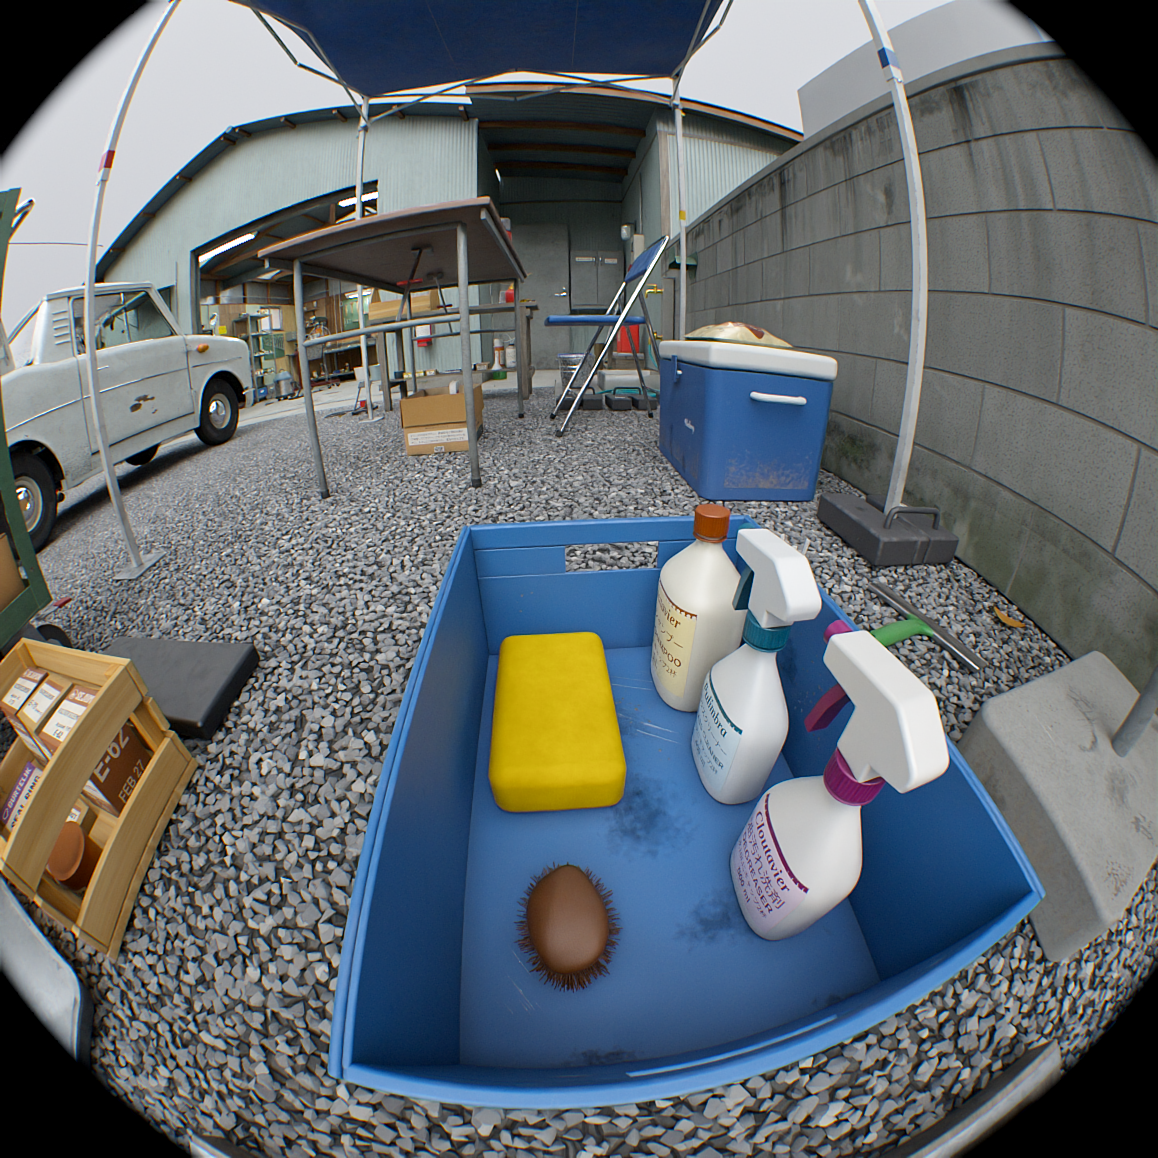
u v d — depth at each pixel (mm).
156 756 270
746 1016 167
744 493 983
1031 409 471
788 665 372
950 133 356
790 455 939
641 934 236
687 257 2271
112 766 228
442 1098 58
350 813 327
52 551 899
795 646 360
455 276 1570
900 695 149
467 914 249
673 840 307
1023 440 507
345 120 2413
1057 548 448
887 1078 83
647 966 213
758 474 961
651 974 207
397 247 963
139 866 190
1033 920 128
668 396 1218
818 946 203
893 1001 72
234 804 302
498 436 1672
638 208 3628
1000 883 104
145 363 1473
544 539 456
